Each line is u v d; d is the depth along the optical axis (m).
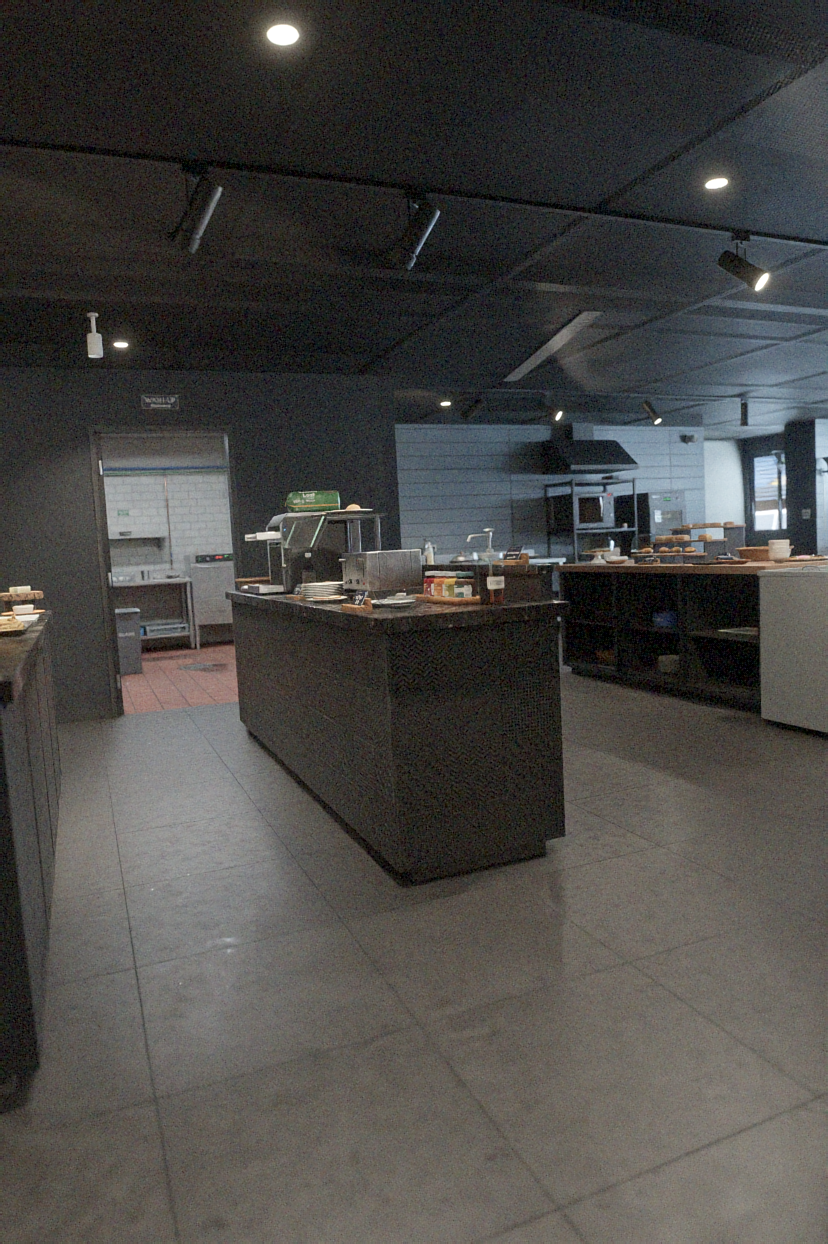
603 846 2.912
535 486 9.784
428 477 9.248
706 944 2.171
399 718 2.596
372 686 2.723
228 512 10.652
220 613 10.031
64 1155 1.506
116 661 5.904
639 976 2.033
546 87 2.521
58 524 5.642
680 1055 1.709
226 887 2.732
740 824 3.046
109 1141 1.539
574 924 2.333
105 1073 1.752
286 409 6.200
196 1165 1.468
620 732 4.591
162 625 10.462
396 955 2.212
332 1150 1.491
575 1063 1.706
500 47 2.212
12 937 1.646
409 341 5.458
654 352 6.120
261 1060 1.775
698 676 5.450
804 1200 1.307
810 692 4.225
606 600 6.857
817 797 3.294
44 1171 1.466
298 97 2.427
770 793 3.381
